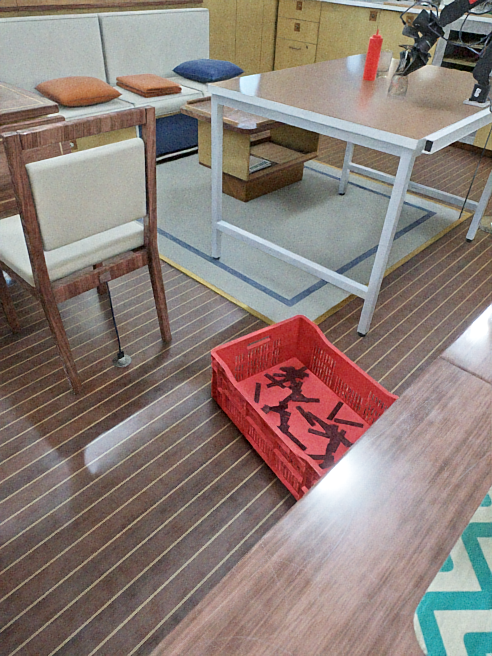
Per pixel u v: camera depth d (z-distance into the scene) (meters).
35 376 1.722
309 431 1.562
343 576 0.381
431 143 1.479
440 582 0.377
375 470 0.460
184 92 3.295
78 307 2.052
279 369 1.785
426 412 0.522
